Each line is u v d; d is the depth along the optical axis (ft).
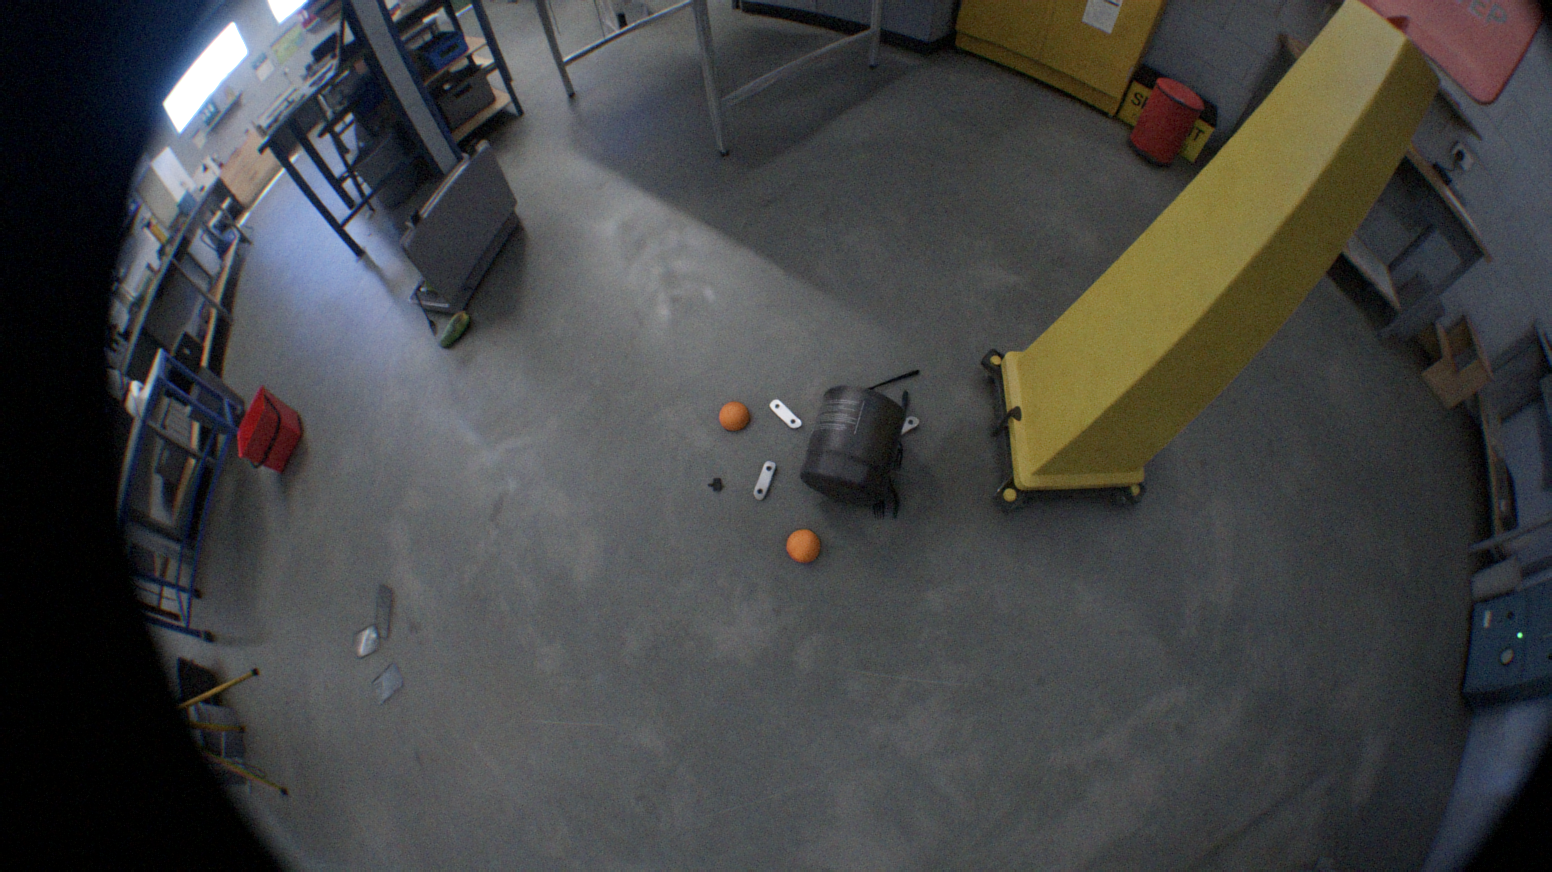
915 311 3.962
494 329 3.632
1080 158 5.400
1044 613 2.855
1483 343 3.401
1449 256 3.488
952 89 5.999
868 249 4.269
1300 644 2.601
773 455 3.293
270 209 5.356
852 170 4.836
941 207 4.627
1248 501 3.282
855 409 2.865
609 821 1.875
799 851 1.964
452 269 3.308
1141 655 2.689
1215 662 2.616
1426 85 0.442
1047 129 5.680
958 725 2.476
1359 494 3.322
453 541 2.668
